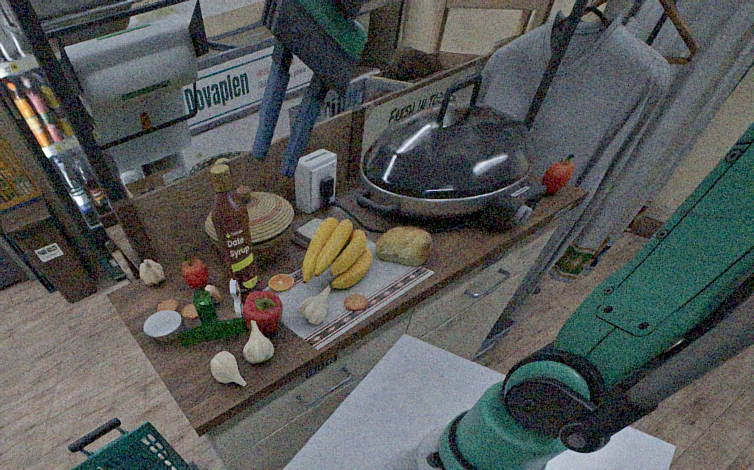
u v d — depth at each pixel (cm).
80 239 240.7
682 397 133.1
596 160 76.2
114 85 58.6
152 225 71.1
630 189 104.1
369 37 250.0
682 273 15.0
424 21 217.1
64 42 69.2
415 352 53.6
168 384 56.1
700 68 82.4
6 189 181.5
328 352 57.0
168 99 70.4
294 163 28.8
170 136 75.9
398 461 43.9
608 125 70.5
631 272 16.5
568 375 20.6
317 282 66.1
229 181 47.3
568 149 77.3
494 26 191.4
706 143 154.7
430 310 71.7
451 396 48.3
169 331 62.9
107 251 208.2
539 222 68.8
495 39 194.1
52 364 189.5
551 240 90.3
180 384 55.8
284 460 85.3
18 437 163.2
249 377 54.8
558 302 168.9
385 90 100.1
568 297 169.9
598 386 19.8
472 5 99.9
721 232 13.5
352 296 61.8
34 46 48.4
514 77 78.4
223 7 199.0
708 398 131.7
